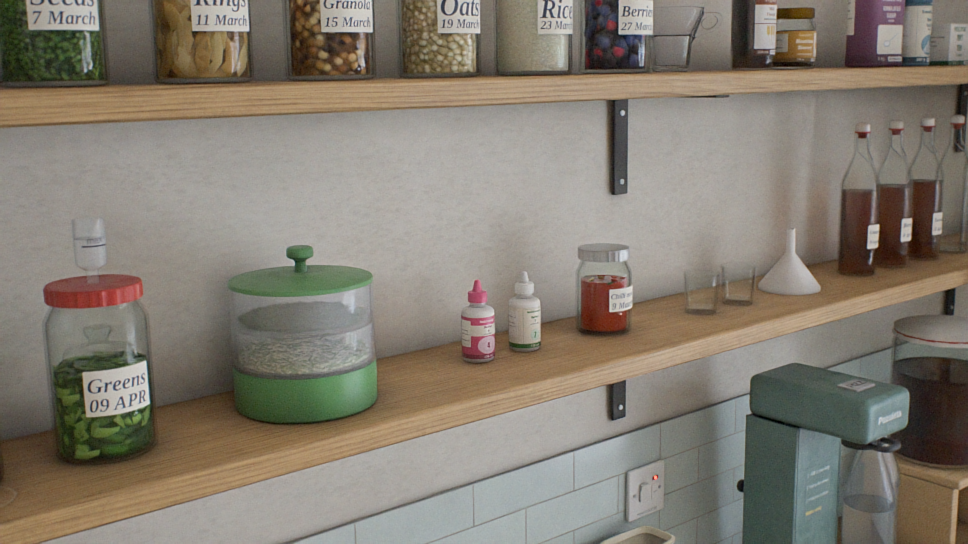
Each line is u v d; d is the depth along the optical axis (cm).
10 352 112.6
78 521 96.4
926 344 199.0
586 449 169.7
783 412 173.7
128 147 117.7
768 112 189.2
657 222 174.4
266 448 108.9
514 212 154.6
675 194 176.3
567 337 151.2
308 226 133.3
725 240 186.2
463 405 123.5
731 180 185.1
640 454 178.2
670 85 138.6
